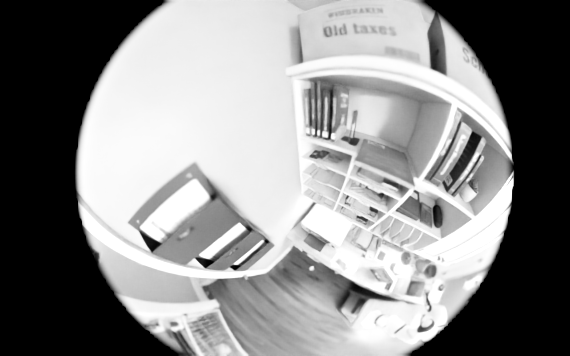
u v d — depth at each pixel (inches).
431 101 3.96
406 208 11.44
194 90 4.86
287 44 7.75
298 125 17.05
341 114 13.79
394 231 14.91
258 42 5.57
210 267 10.02
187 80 3.77
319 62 7.39
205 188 9.66
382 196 15.23
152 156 3.89
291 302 28.05
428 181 6.81
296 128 17.75
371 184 13.88
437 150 4.39
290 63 10.26
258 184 16.62
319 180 21.43
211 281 29.89
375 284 15.90
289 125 16.47
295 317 19.76
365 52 4.28
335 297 27.61
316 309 23.21
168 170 5.67
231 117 9.23
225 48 4.06
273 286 36.28
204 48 2.69
